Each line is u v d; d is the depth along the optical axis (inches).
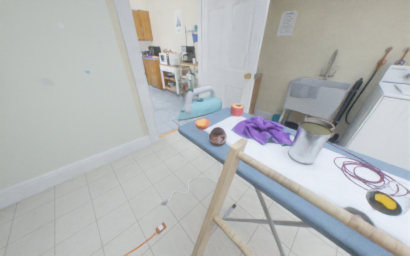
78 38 41.34
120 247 35.65
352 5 57.37
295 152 15.88
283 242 37.44
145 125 67.94
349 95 65.55
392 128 41.36
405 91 38.97
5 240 36.34
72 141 49.97
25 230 38.40
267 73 91.69
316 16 65.98
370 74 60.50
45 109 42.22
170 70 139.70
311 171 14.88
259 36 50.07
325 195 12.43
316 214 11.07
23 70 36.67
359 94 63.23
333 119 75.26
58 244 35.88
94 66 46.29
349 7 58.10
